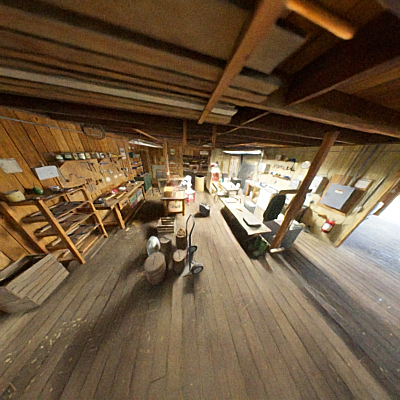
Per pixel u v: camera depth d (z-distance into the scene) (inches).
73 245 65.11
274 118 56.45
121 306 53.62
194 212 142.08
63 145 74.78
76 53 17.23
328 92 33.87
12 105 48.16
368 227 135.33
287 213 75.00
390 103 39.70
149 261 60.38
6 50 17.66
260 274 72.60
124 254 79.79
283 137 88.31
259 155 195.41
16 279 44.92
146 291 59.92
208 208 129.72
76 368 38.06
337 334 49.57
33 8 12.28
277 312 55.30
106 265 71.59
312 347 45.66
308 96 25.87
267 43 13.71
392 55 15.47
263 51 14.79
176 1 10.44
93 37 14.48
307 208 119.42
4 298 44.54
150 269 56.40
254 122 54.84
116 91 28.18
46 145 65.43
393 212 184.04
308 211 120.72
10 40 15.77
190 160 436.70
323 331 50.17
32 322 47.09
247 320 51.92
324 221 107.16
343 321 53.77
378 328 52.26
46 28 13.75
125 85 25.17
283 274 73.62
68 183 76.84
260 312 54.93
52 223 55.75
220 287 64.05
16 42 16.02
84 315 50.01
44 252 61.51
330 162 101.72
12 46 16.76
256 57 15.75
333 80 21.51
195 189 217.92
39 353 40.29
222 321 51.07
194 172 421.10
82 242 80.89
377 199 77.23
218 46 14.53
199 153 292.12
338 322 53.31
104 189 112.54
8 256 50.31
